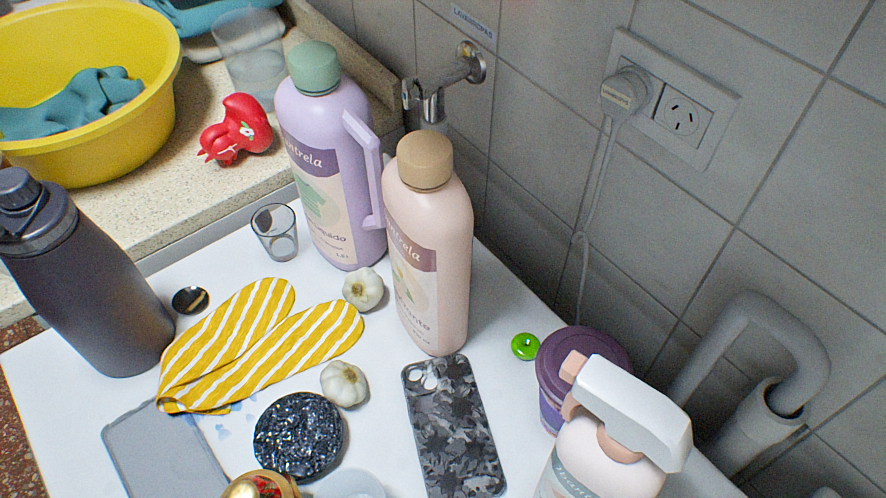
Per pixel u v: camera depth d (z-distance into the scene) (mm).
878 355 449
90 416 603
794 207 443
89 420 601
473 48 659
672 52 460
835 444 529
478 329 665
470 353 647
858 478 528
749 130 441
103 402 612
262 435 554
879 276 417
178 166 777
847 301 447
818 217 432
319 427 555
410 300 580
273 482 469
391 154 894
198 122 829
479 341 656
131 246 701
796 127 411
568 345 524
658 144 519
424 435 592
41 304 518
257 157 787
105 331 561
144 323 595
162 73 721
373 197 584
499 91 667
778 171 439
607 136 565
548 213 711
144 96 695
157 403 584
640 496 393
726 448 576
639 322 675
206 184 758
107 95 807
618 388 357
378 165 550
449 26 681
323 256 726
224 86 877
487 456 569
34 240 469
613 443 379
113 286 542
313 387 623
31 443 588
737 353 571
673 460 350
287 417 559
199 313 677
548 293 810
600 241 657
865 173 389
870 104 366
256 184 762
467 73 670
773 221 464
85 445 586
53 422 600
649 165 540
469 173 818
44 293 508
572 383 376
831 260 441
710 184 495
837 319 462
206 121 830
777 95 410
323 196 605
